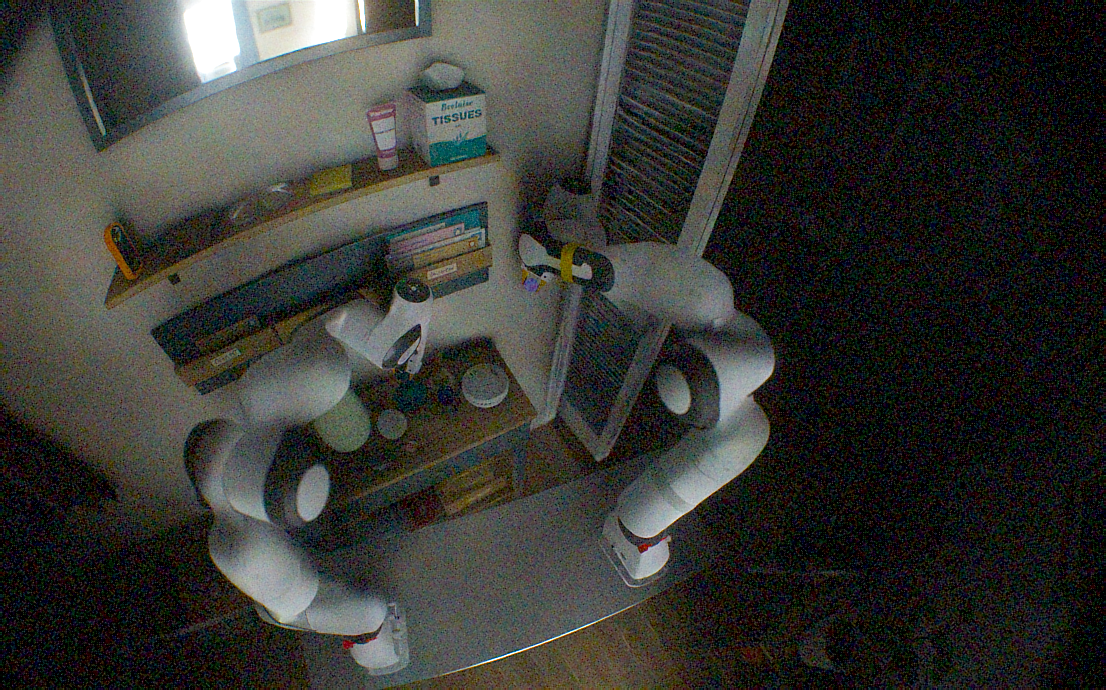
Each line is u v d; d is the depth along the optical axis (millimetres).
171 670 1116
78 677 877
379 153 637
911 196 1522
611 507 1083
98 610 814
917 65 836
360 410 959
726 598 1566
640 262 581
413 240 876
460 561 976
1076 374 626
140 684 1015
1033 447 743
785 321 2095
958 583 707
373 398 1148
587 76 777
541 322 1419
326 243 789
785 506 1828
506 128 800
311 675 757
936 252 1507
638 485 727
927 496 1439
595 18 663
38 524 613
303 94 537
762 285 2145
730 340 504
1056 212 719
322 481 432
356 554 960
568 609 919
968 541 818
